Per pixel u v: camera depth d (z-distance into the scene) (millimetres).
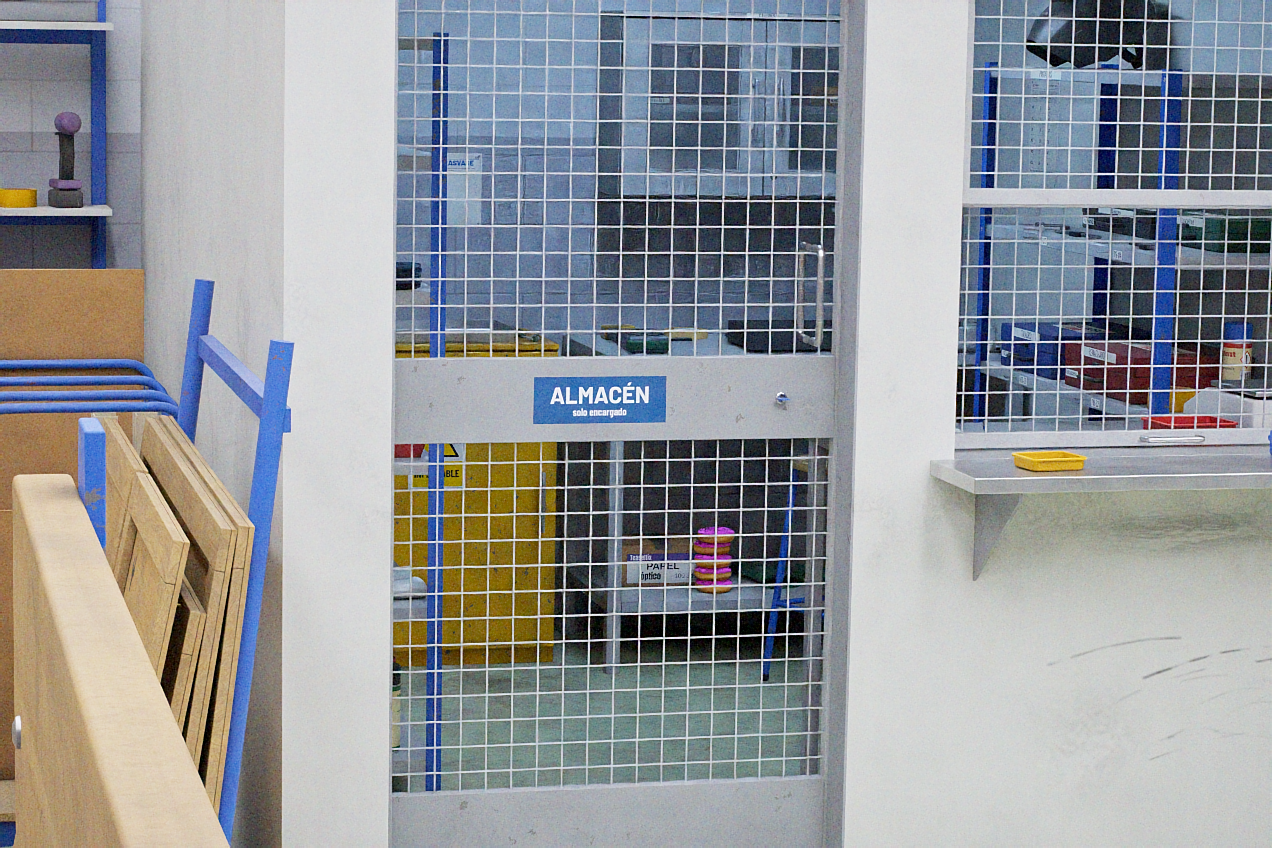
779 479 9033
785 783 5960
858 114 5730
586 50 8723
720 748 7496
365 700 5623
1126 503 5943
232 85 6240
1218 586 6014
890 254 5758
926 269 5779
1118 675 5986
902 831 5918
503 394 5720
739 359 5824
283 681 5581
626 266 8835
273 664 5704
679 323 8896
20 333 7162
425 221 8674
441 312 6693
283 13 5444
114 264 8477
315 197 5479
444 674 8298
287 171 5461
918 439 5820
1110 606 5963
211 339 5971
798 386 5860
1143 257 6889
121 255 8478
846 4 5786
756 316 8950
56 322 7177
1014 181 8660
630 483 8923
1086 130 8138
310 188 5475
